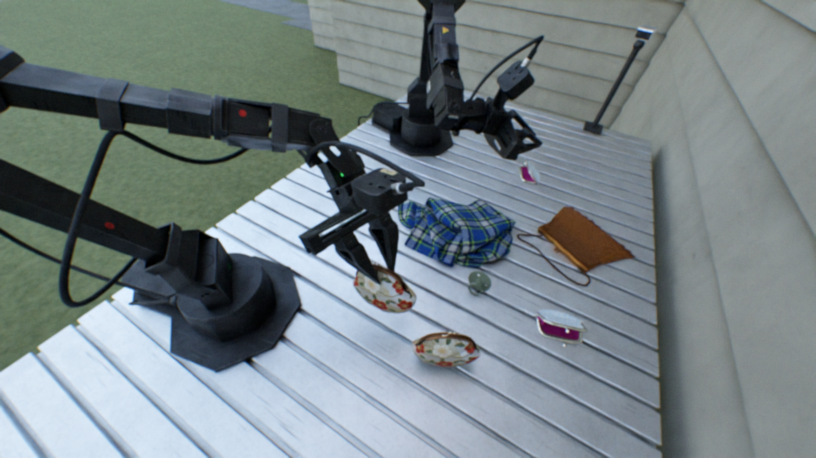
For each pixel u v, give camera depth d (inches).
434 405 17.40
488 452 16.00
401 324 20.71
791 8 25.65
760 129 22.69
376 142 36.75
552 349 20.07
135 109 10.20
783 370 13.97
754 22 31.46
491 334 20.56
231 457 15.28
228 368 18.17
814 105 19.04
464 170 33.69
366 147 35.86
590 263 24.84
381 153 35.14
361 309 21.32
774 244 17.51
